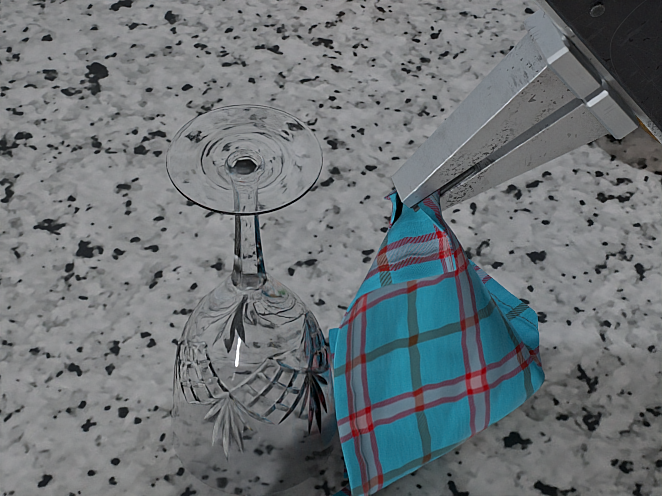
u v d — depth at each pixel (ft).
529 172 2.806
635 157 2.839
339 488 2.325
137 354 2.496
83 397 2.434
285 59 3.012
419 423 2.296
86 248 2.655
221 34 3.061
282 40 3.051
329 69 2.993
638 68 1.936
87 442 2.375
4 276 2.607
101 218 2.705
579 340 2.534
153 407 2.423
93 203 2.730
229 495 2.313
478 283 2.309
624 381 2.477
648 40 1.901
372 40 3.057
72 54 3.010
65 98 2.921
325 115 2.902
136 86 2.948
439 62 3.014
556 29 1.920
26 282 2.599
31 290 2.586
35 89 2.937
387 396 2.258
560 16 1.829
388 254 2.077
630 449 2.385
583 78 1.947
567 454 2.376
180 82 2.959
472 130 1.996
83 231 2.683
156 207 2.726
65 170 2.786
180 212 2.719
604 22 1.854
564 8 1.816
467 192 2.083
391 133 2.871
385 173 2.797
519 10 3.132
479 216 2.726
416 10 3.125
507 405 2.372
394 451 2.283
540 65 1.935
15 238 2.668
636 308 2.585
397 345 2.234
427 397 2.291
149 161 2.807
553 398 2.451
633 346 2.528
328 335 2.531
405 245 2.076
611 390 2.464
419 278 2.068
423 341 2.253
